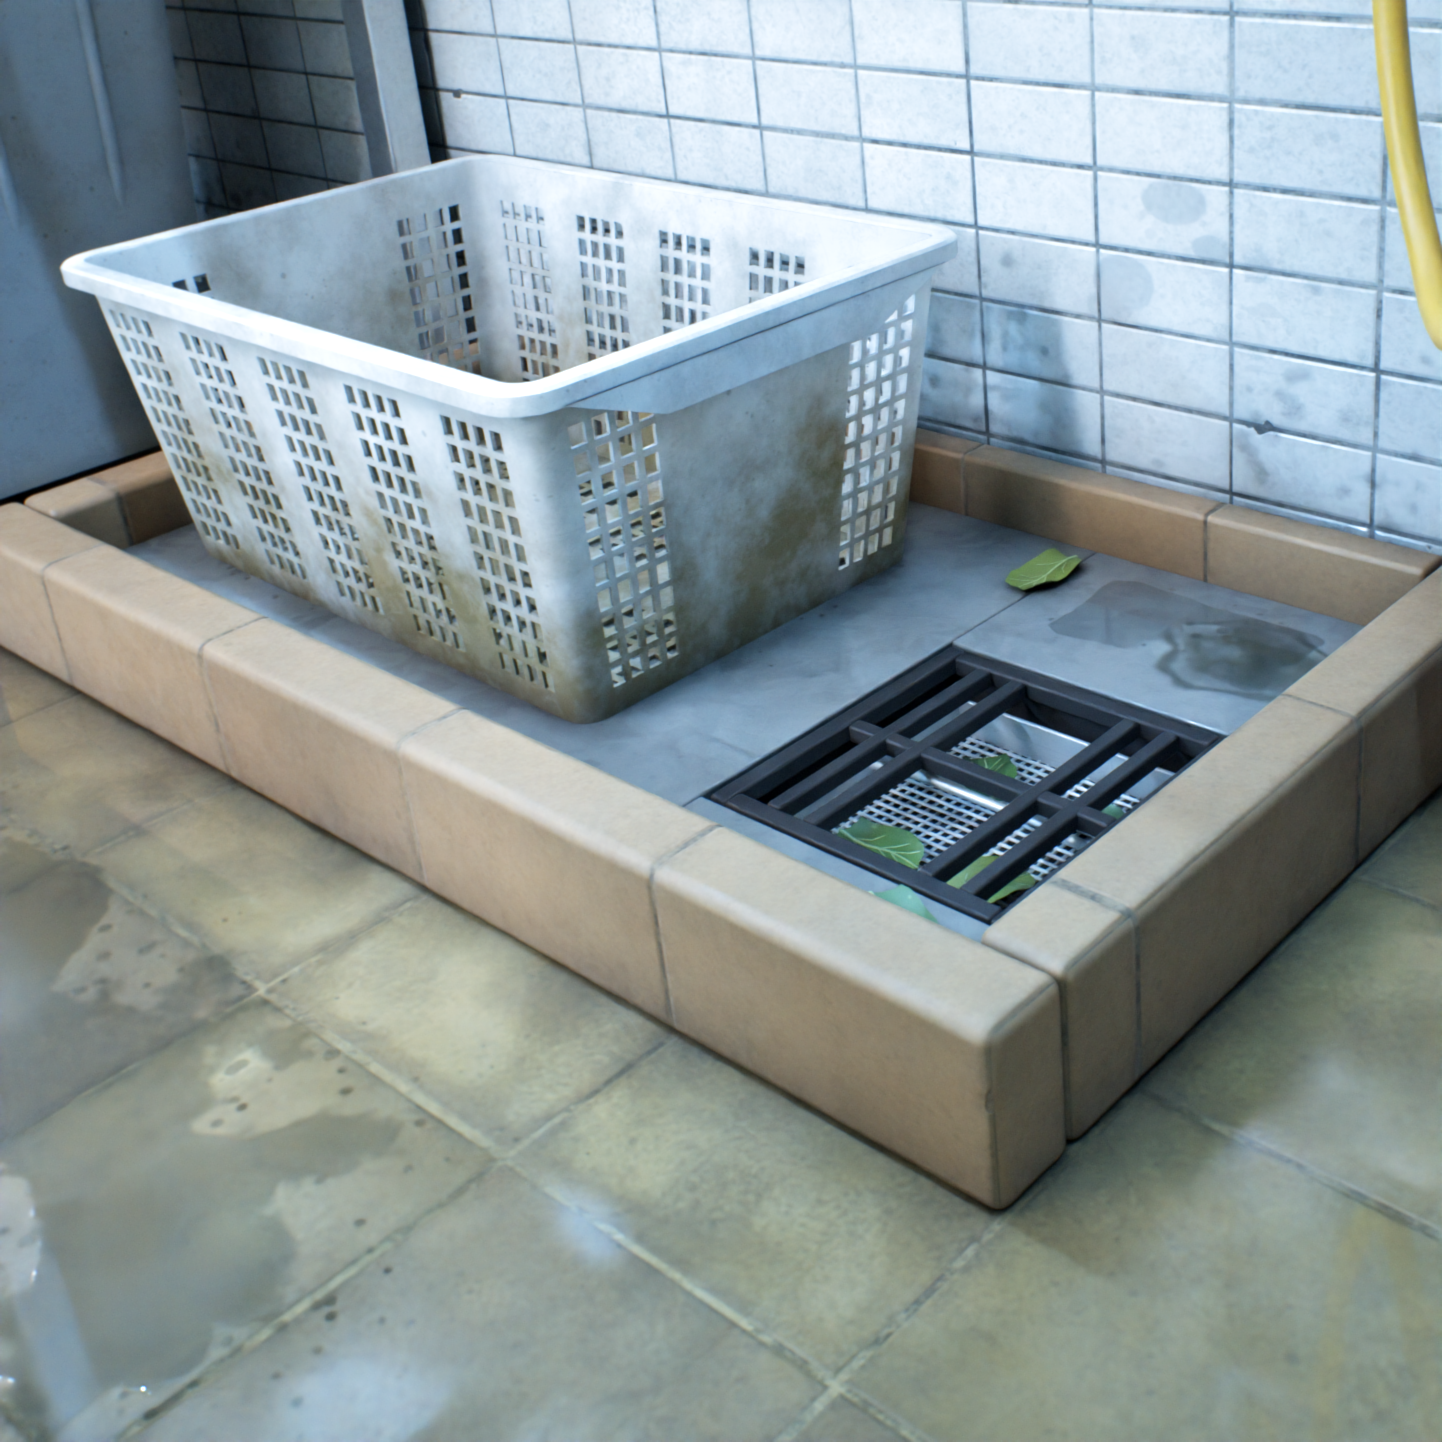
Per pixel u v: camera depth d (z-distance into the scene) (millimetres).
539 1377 701
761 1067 838
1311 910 932
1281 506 1159
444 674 1128
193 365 1187
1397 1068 828
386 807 995
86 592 1172
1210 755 902
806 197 1338
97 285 1194
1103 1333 704
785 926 796
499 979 928
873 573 1217
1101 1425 666
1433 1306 706
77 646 1211
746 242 1277
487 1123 832
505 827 916
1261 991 883
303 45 1695
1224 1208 758
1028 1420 670
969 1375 690
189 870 1037
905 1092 770
